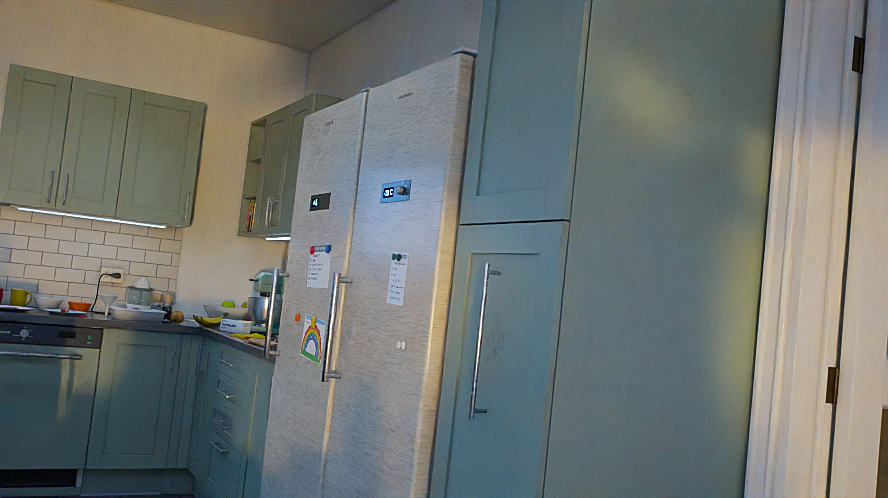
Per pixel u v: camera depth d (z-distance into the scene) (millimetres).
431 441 2149
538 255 1841
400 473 2185
